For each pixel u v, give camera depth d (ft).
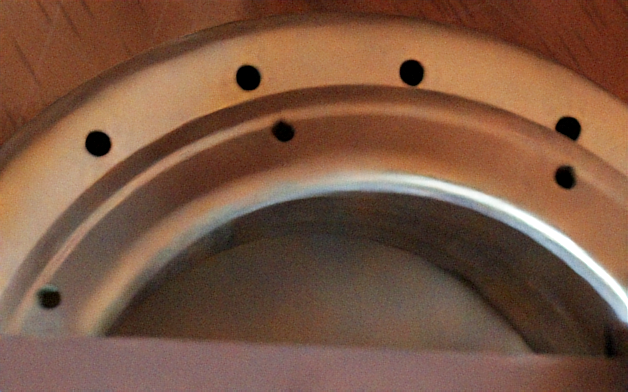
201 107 0.406
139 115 0.405
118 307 0.346
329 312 0.478
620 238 0.351
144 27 0.501
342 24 0.412
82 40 0.500
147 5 0.503
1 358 0.238
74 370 0.233
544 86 0.408
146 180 0.357
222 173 0.353
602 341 0.407
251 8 0.503
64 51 0.499
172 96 0.406
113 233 0.351
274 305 0.478
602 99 0.408
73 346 0.244
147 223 0.350
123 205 0.355
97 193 0.357
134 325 0.476
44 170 0.401
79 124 0.404
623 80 0.499
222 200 0.350
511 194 0.351
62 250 0.352
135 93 0.406
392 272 0.481
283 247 0.483
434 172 0.352
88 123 0.404
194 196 0.351
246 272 0.481
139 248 0.347
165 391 0.224
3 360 0.237
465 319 0.478
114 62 0.498
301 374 0.233
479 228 0.413
